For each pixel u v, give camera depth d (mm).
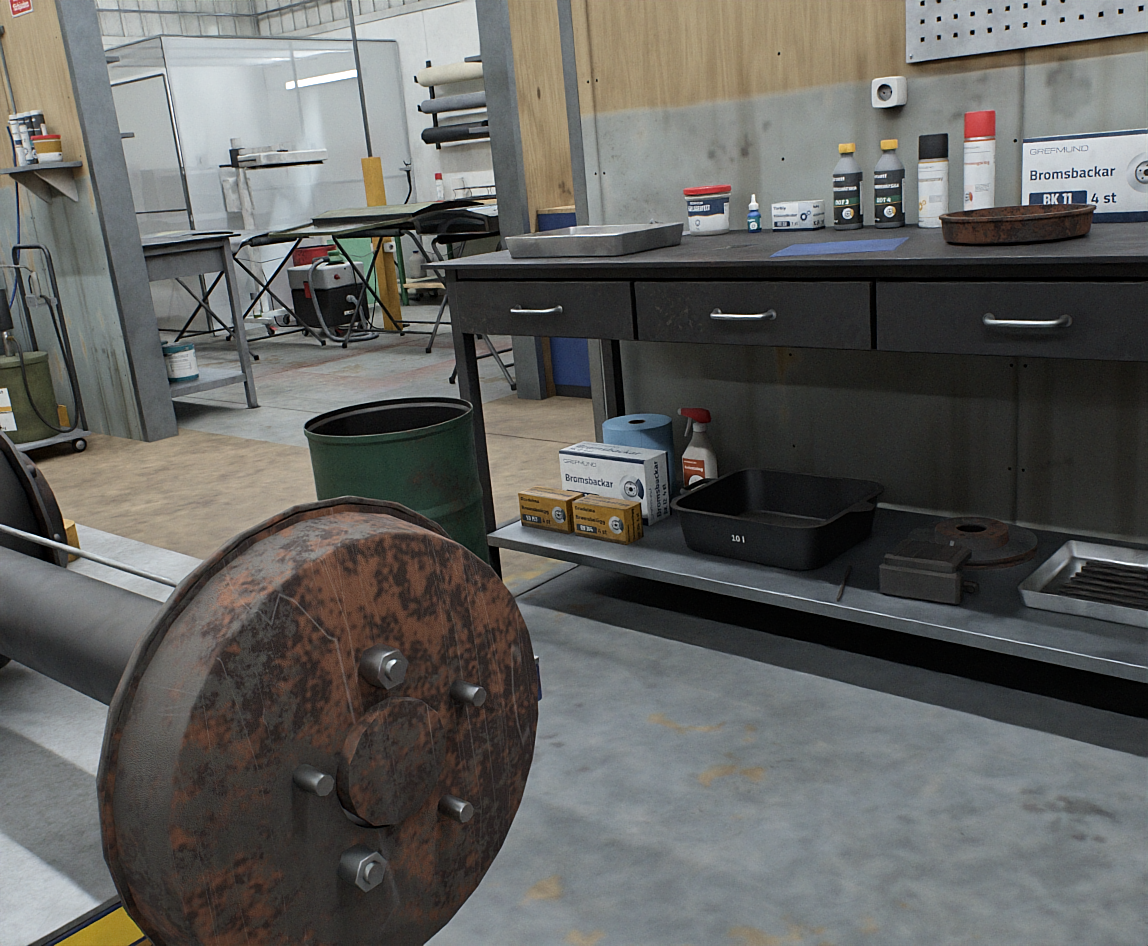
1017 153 2481
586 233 2861
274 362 7446
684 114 2996
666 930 1686
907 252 2061
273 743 559
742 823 1934
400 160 10250
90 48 4936
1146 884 1691
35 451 5392
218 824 542
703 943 1651
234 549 584
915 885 1736
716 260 2230
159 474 4729
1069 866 1747
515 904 1776
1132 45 2283
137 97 8863
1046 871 1741
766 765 2107
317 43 9446
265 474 4571
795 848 1853
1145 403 2450
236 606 554
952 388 2722
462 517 2497
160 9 10503
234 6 11072
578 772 2142
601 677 2523
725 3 2834
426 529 670
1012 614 2203
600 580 3101
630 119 3110
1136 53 2282
